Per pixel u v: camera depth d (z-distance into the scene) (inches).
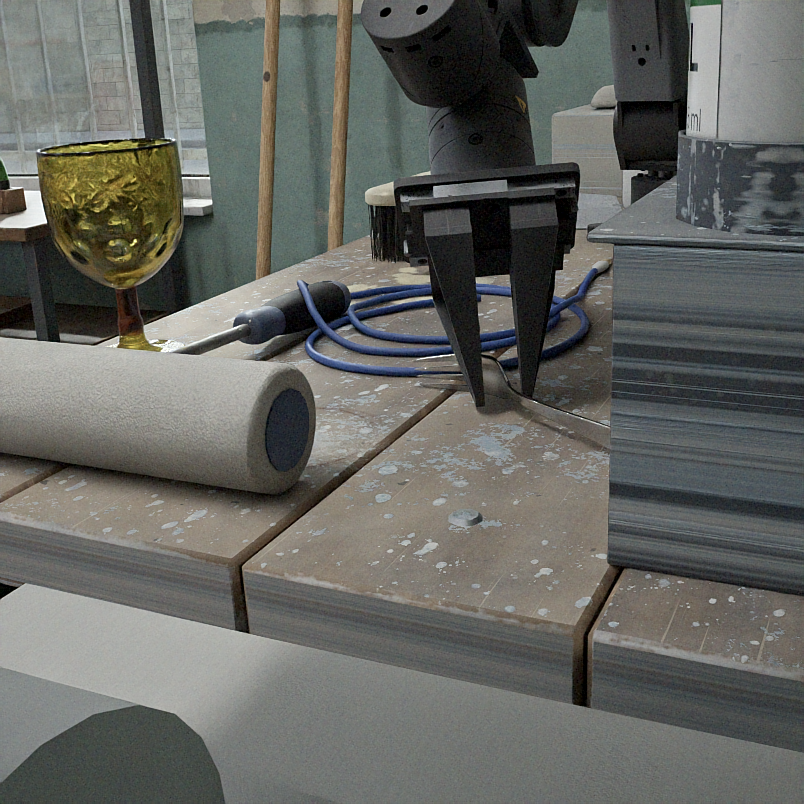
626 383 14.78
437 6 21.03
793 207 13.33
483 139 22.75
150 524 18.00
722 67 13.54
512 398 23.31
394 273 36.39
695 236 13.74
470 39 21.68
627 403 14.87
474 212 22.10
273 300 28.44
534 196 21.63
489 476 19.26
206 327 30.61
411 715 8.72
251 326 26.93
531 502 18.10
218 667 9.54
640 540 15.47
